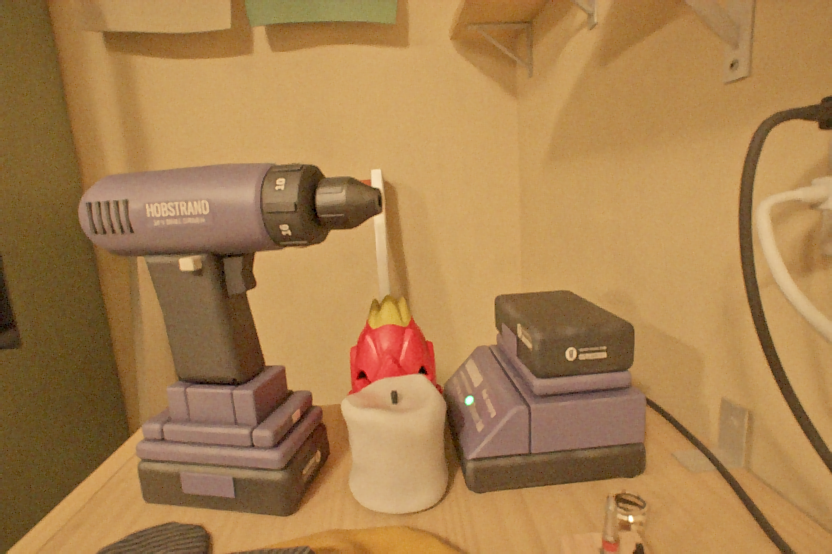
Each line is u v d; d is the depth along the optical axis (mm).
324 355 885
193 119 793
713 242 347
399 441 281
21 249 651
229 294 301
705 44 341
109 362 830
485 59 811
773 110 286
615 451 305
